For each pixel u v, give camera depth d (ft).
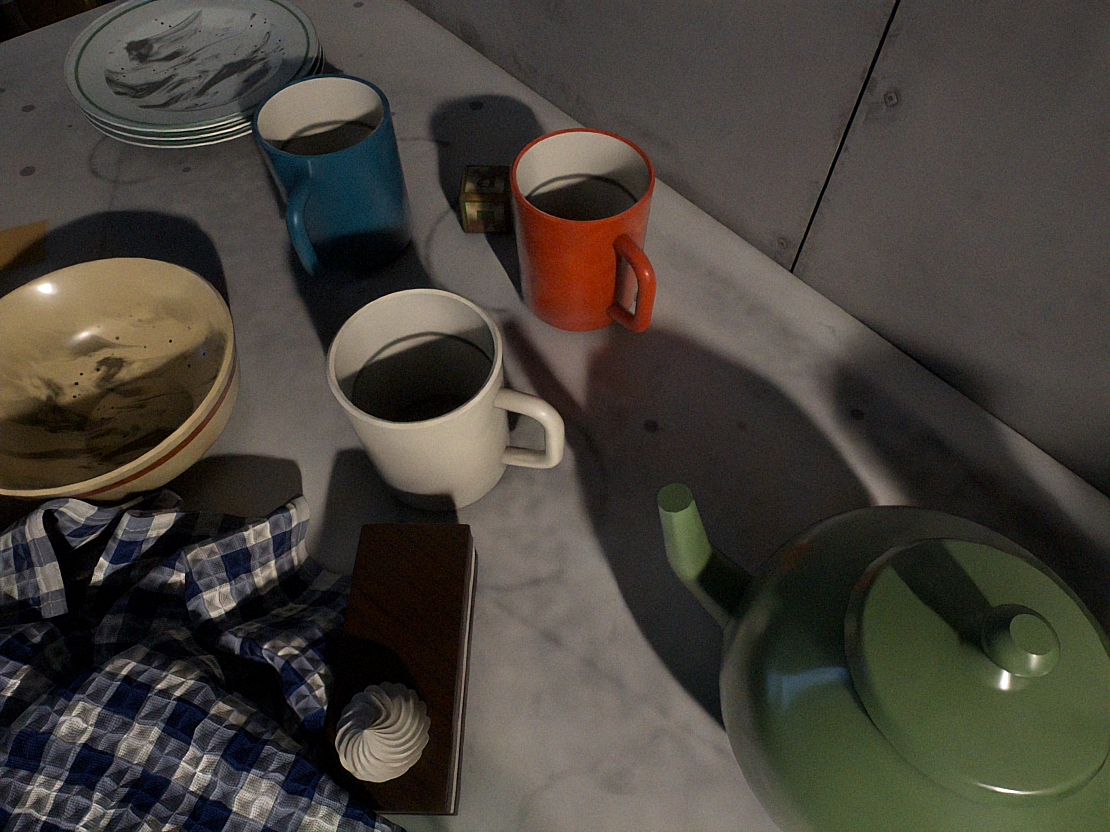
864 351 1.450
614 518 1.253
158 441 1.307
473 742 1.061
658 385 1.404
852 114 1.261
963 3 1.018
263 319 1.490
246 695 1.035
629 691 1.100
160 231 1.626
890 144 1.230
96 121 1.699
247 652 1.001
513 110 1.866
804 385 1.405
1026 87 1.018
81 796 0.835
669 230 1.633
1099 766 0.694
